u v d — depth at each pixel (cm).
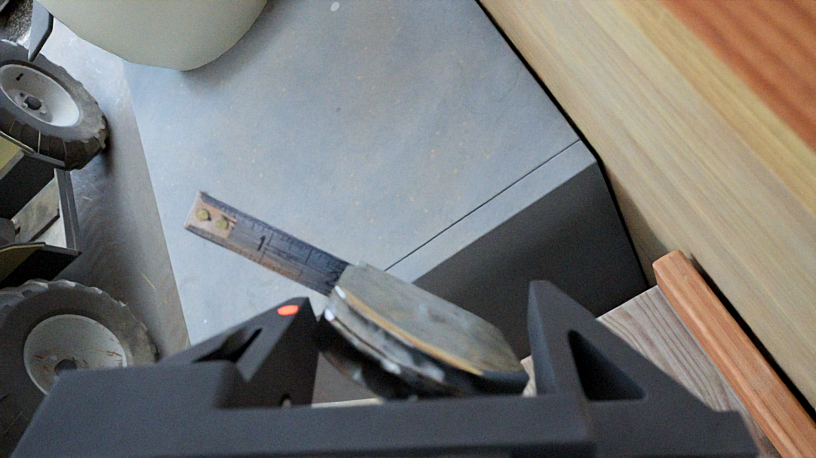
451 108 47.0
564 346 10.9
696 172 17.6
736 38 7.6
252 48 62.5
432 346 10.9
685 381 35.2
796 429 25.0
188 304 57.3
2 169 192.4
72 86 235.5
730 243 19.6
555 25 23.6
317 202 51.9
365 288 12.8
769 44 6.9
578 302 85.2
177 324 190.8
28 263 175.2
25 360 149.6
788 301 17.3
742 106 11.0
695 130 14.9
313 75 56.4
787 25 6.3
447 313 14.5
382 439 7.2
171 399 8.0
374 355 11.0
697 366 35.1
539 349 11.9
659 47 13.3
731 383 31.4
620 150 29.3
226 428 7.6
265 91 59.5
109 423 7.9
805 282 14.5
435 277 46.2
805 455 24.6
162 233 207.3
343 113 53.0
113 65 256.0
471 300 57.3
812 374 21.0
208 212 15.2
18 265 173.9
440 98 47.8
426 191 46.2
